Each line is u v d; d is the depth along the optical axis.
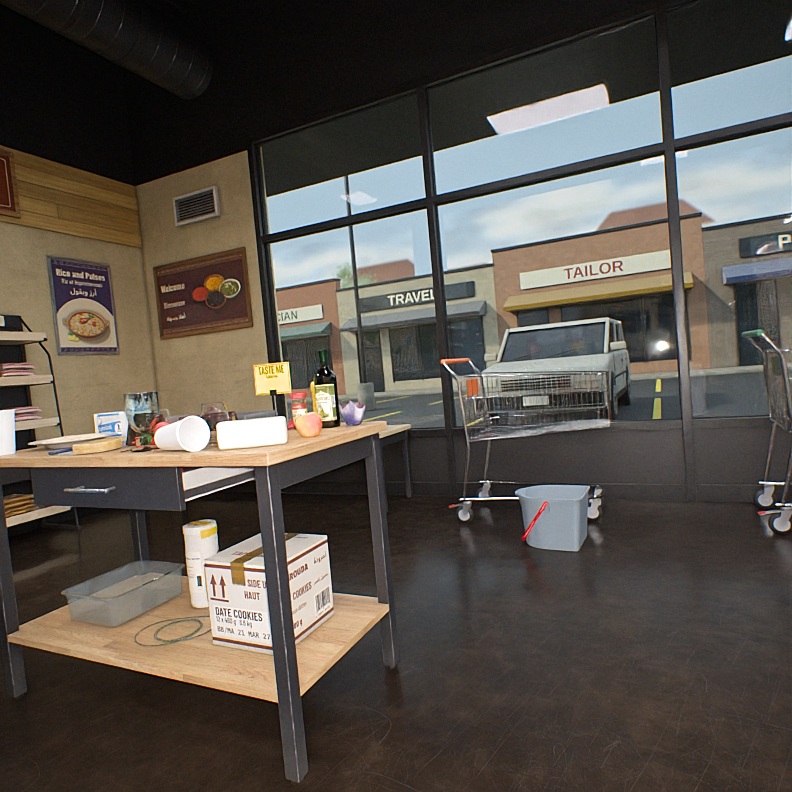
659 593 2.159
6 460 1.669
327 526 3.547
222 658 1.504
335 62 4.200
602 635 1.877
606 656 1.746
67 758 1.483
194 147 4.859
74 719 1.660
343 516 3.762
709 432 3.338
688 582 2.235
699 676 1.598
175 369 5.169
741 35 3.943
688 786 1.204
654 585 2.235
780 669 1.597
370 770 1.338
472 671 1.728
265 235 4.607
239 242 4.729
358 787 1.286
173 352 5.163
